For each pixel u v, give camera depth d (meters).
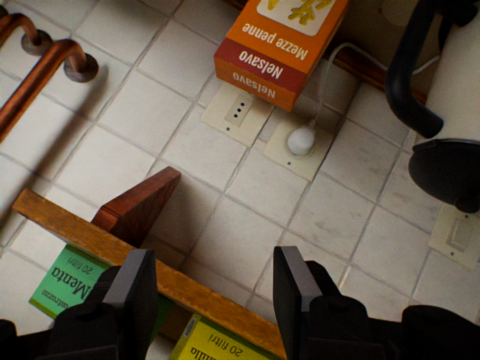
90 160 0.563
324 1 0.527
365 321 0.085
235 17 0.645
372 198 0.613
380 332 0.090
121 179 0.563
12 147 0.551
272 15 0.519
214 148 0.593
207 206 0.573
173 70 0.610
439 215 0.621
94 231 0.333
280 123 0.613
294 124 0.616
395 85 0.400
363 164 0.622
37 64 0.502
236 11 0.647
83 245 0.330
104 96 0.585
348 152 0.623
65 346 0.077
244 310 0.337
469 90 0.408
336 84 0.645
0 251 0.521
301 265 0.115
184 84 0.607
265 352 0.408
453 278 0.604
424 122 0.407
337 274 0.579
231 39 0.507
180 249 0.555
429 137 0.419
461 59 0.433
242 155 0.597
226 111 0.605
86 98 0.581
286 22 0.516
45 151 0.556
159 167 0.575
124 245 0.334
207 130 0.597
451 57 0.449
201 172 0.582
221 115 0.602
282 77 0.494
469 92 0.407
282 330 0.118
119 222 0.376
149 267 0.121
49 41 0.587
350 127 0.632
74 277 0.422
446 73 0.444
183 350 0.392
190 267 0.552
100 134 0.572
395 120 0.647
